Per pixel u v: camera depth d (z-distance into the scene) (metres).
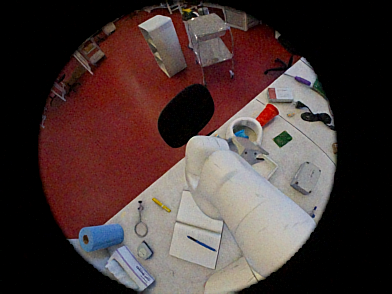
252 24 2.236
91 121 2.554
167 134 0.804
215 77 2.052
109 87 2.828
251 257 0.104
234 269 0.156
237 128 0.690
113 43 3.957
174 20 3.349
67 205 1.968
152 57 2.789
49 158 2.634
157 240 0.595
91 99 2.886
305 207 0.479
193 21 1.520
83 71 3.671
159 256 0.566
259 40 2.137
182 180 0.670
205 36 1.386
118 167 1.931
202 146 0.266
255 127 0.603
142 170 1.799
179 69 2.255
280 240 0.090
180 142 0.931
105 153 2.110
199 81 2.111
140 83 2.529
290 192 0.519
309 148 0.554
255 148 0.313
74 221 1.814
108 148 2.130
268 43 2.055
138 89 2.473
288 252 0.081
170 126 0.774
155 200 0.655
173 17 3.479
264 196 0.127
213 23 1.378
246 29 2.275
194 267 0.514
